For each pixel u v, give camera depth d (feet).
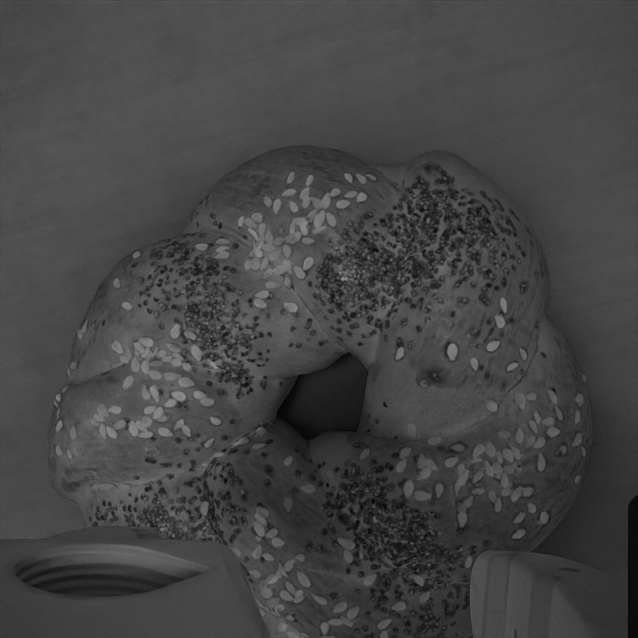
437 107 0.713
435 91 0.713
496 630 0.351
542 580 0.316
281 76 0.727
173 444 0.641
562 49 0.703
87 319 0.678
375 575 0.618
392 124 0.716
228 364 0.641
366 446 0.626
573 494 0.645
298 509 0.623
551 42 0.705
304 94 0.725
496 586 0.349
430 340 0.613
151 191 0.736
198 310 0.631
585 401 0.651
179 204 0.733
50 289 0.742
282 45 0.728
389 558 0.615
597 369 0.692
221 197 0.657
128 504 0.651
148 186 0.736
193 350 0.636
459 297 0.612
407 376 0.620
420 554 0.610
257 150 0.727
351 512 0.620
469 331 0.610
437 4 0.716
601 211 0.696
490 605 0.350
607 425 0.690
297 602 0.623
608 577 0.319
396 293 0.624
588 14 0.702
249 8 0.732
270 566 0.627
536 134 0.703
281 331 0.638
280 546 0.619
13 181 0.749
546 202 0.701
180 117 0.735
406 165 0.663
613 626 0.270
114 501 0.658
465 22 0.713
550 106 0.703
